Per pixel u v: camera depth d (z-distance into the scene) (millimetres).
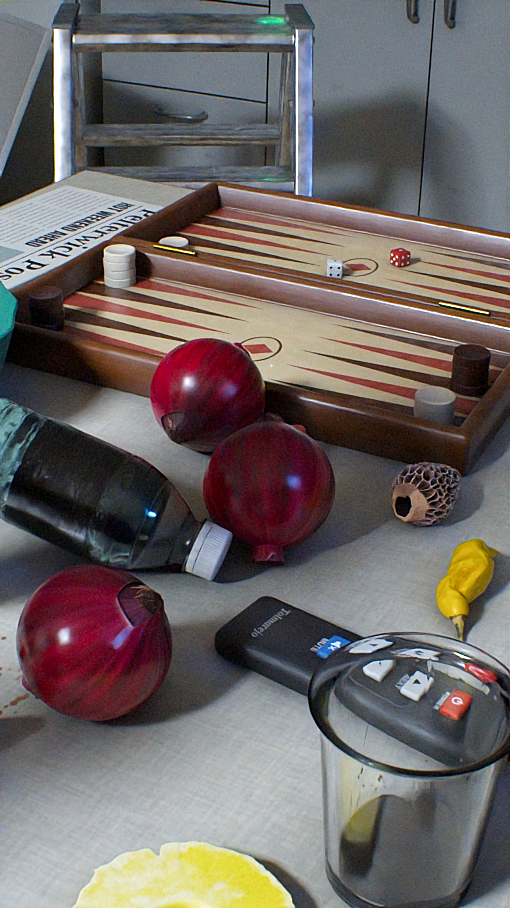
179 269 1083
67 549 713
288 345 984
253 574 729
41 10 2952
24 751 595
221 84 2927
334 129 2842
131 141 2345
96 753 596
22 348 950
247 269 1057
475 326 984
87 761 591
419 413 848
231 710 626
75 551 710
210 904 504
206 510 788
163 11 2914
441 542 763
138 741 604
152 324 1012
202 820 560
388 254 1165
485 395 868
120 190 1339
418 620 695
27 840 546
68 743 601
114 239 1119
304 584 722
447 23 2578
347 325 1020
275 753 600
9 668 649
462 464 825
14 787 574
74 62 2079
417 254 1168
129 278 1078
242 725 617
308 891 526
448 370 953
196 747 602
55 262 1131
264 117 2912
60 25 2003
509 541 766
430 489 760
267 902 505
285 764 594
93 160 3199
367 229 1211
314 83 2815
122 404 909
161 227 1180
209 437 817
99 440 719
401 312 1007
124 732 610
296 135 2059
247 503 708
